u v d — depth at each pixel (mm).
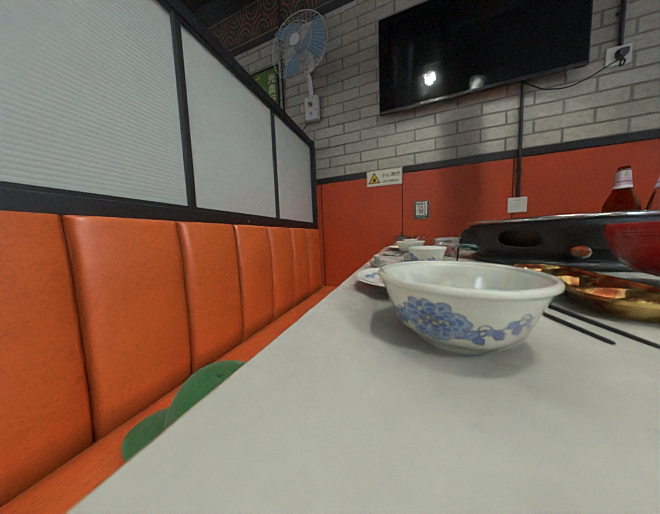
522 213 1064
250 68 1588
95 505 57
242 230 726
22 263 298
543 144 1010
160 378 466
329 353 129
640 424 76
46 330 316
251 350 616
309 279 1260
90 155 400
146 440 326
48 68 353
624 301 152
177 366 503
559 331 147
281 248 937
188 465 67
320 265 1521
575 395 90
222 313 624
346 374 108
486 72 1011
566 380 99
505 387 96
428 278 189
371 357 123
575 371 105
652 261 199
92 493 60
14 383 289
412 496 57
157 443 75
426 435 74
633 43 876
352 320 178
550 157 1005
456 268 183
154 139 504
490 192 1105
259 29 1527
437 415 82
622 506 54
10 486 289
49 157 353
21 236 300
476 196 1130
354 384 101
